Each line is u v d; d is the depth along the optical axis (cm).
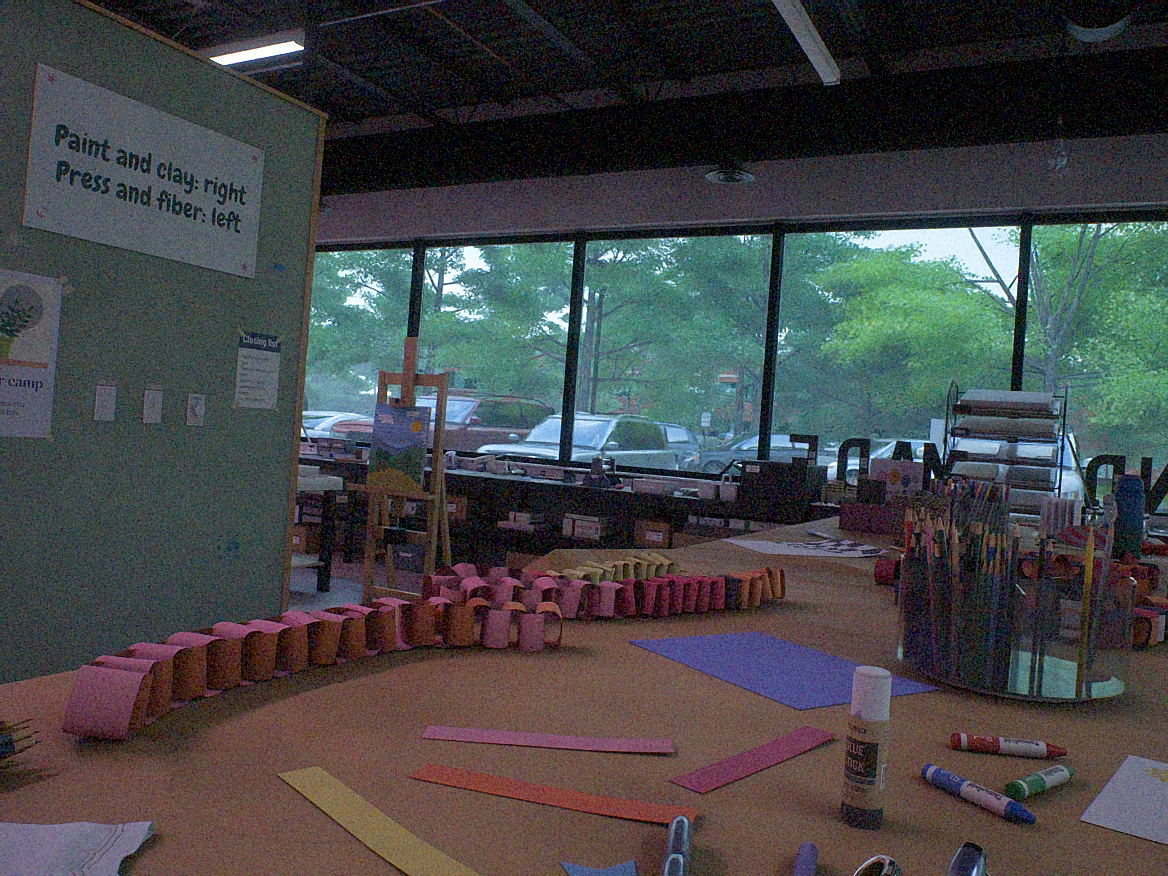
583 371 3481.5
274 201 358.1
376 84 626.5
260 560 363.2
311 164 374.0
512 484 660.1
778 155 562.1
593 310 3495.8
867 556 235.9
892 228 623.0
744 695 96.0
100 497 300.5
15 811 56.0
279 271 362.7
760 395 3254.7
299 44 440.6
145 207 307.7
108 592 305.1
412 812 60.9
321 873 51.7
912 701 98.1
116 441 304.5
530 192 747.1
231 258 340.9
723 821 63.2
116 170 297.4
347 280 3828.7
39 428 280.7
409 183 695.2
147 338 312.5
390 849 55.1
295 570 677.8
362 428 1535.4
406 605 105.8
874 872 45.1
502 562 745.0
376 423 539.0
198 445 333.8
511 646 110.2
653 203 694.6
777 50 635.9
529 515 669.7
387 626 101.7
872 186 617.9
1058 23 565.1
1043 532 119.6
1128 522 275.0
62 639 291.4
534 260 3344.3
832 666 111.7
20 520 277.3
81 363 291.8
